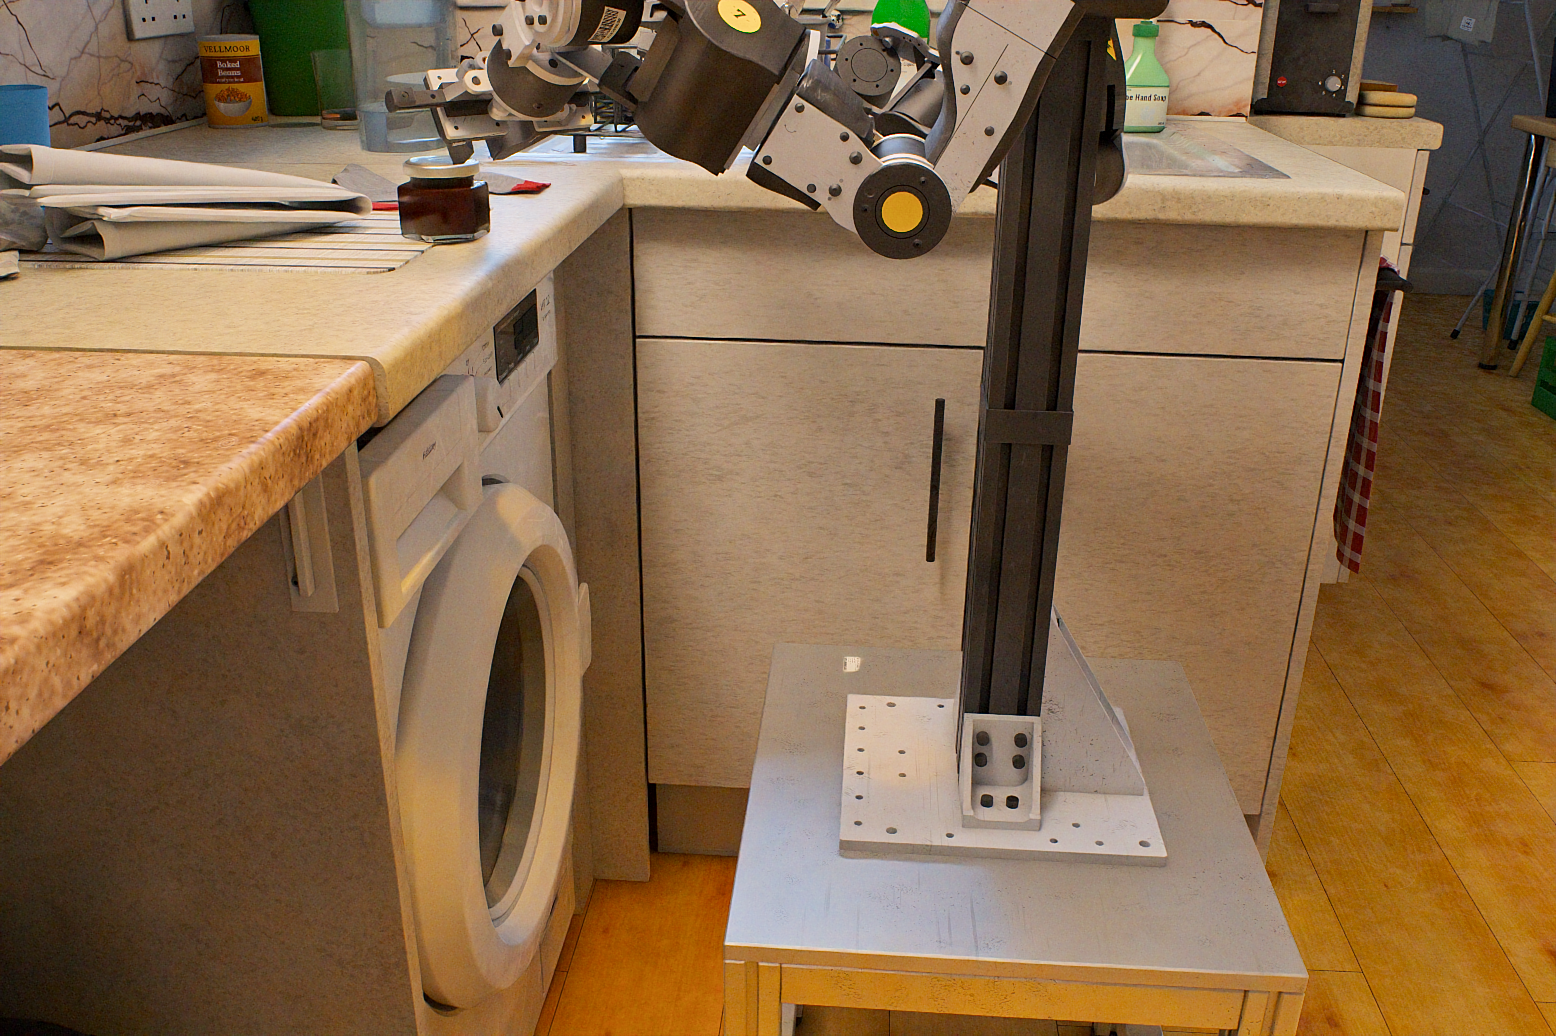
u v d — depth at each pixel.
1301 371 1.391
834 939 0.924
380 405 0.707
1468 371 3.970
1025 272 0.926
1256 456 1.431
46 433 0.584
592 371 1.451
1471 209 4.826
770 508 1.498
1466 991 1.534
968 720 1.045
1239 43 1.814
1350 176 1.373
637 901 1.676
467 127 0.835
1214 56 1.823
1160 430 1.428
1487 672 2.247
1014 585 1.009
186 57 1.647
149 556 0.482
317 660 0.795
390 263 0.899
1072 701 1.043
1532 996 1.525
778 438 1.465
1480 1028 1.478
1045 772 1.070
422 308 0.792
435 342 0.778
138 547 0.478
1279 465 1.433
